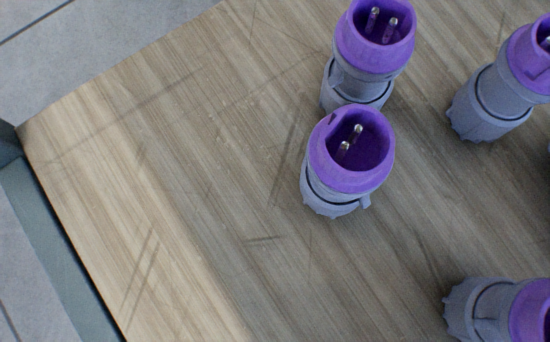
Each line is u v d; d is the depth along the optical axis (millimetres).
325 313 414
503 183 442
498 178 443
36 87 691
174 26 715
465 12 487
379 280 421
